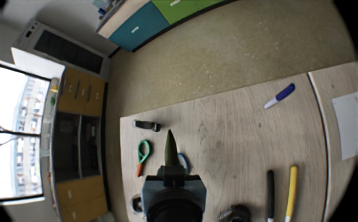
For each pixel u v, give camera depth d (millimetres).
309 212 86
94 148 1618
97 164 1494
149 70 1337
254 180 186
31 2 539
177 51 1150
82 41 1561
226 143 241
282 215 122
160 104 1139
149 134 375
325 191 79
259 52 689
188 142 295
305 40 459
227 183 217
